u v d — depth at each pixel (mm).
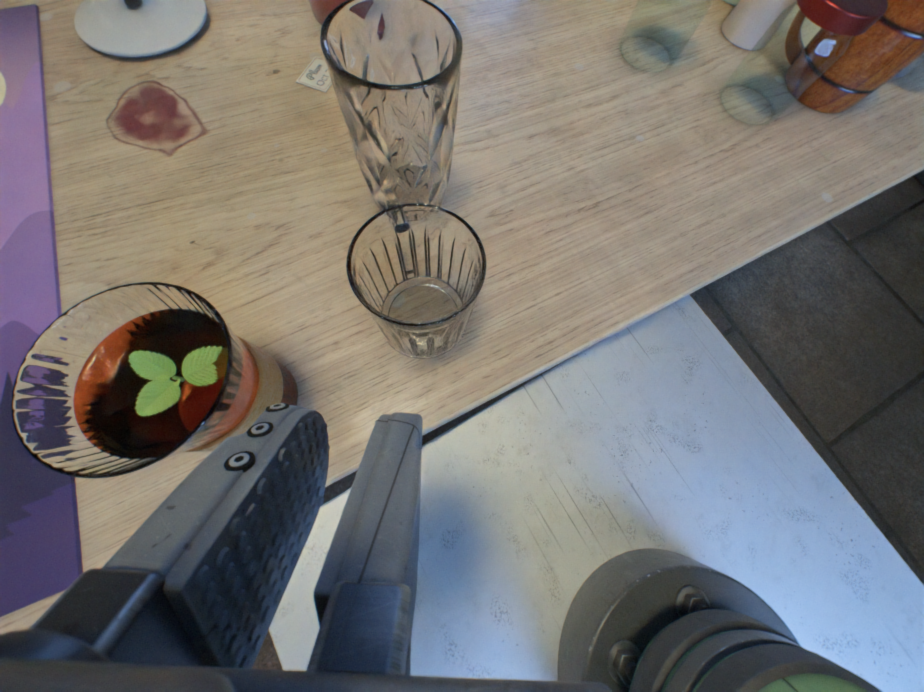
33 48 326
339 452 238
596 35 402
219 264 274
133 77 328
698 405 335
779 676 164
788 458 325
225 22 361
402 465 69
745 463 321
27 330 244
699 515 303
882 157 376
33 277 256
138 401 150
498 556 281
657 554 274
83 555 208
